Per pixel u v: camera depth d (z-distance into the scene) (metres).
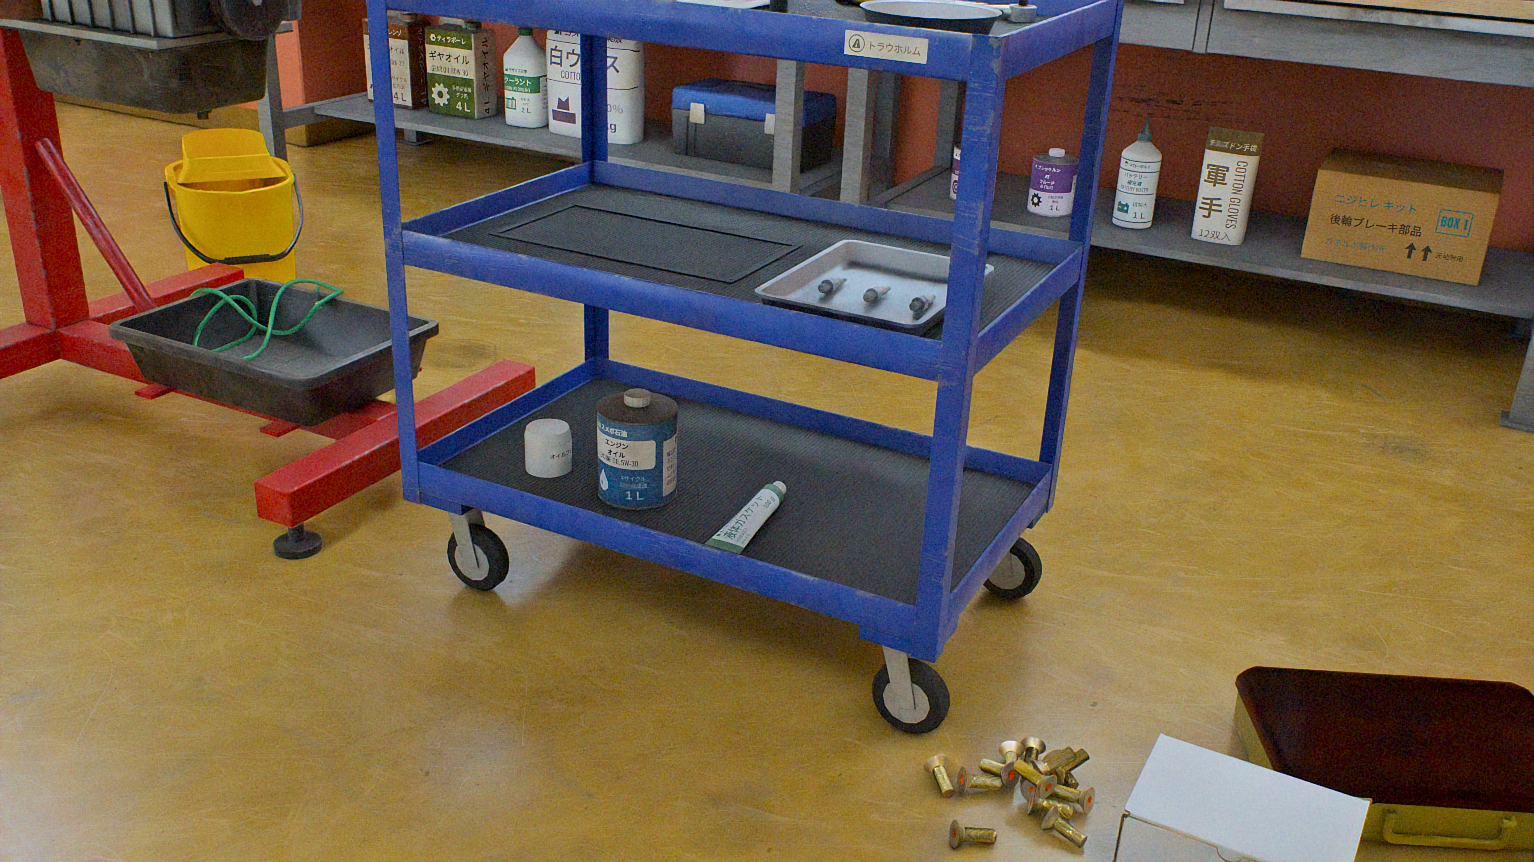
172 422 2.494
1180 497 2.385
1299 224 3.346
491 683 1.799
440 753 1.663
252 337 2.531
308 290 2.487
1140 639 1.961
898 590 1.718
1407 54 2.596
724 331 1.605
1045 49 1.483
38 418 2.486
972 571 1.703
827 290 1.695
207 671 1.797
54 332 2.559
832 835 1.558
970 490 1.983
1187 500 2.375
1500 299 2.861
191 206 2.995
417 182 4.116
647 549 1.777
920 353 1.498
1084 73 3.586
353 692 1.768
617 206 2.056
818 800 1.612
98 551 2.066
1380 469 2.525
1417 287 2.913
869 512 1.907
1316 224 3.044
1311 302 3.413
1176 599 2.068
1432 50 2.575
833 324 1.535
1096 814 1.610
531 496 1.839
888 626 1.644
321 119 4.171
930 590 1.596
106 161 4.191
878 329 1.513
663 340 2.982
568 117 3.874
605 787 1.618
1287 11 2.634
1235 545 2.232
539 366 2.815
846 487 1.975
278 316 2.518
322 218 3.727
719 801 1.603
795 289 1.707
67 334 2.546
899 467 2.043
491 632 1.909
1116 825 1.594
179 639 1.862
